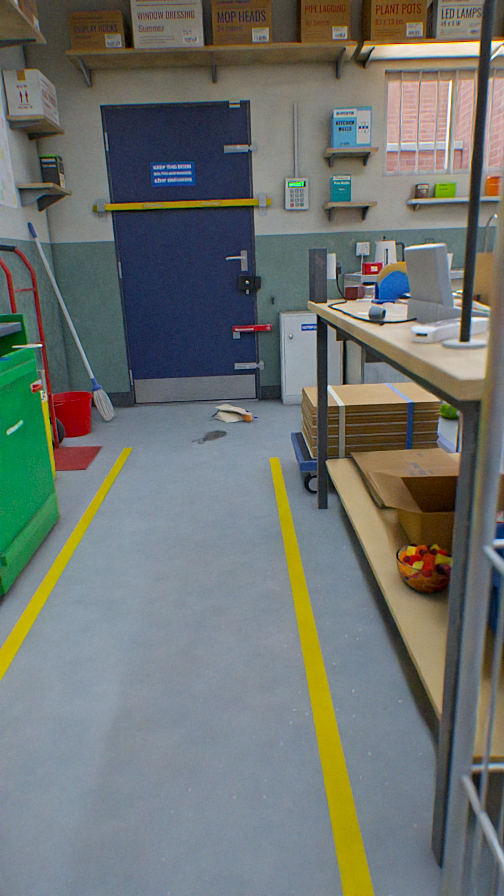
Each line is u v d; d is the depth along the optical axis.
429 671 1.140
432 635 1.249
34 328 3.664
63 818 1.104
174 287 4.173
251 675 1.468
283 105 3.842
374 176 3.992
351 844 1.032
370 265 3.720
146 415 4.110
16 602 1.835
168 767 1.207
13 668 1.529
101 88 3.779
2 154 3.276
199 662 1.524
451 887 0.732
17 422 1.992
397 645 1.560
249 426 3.727
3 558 1.809
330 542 2.146
